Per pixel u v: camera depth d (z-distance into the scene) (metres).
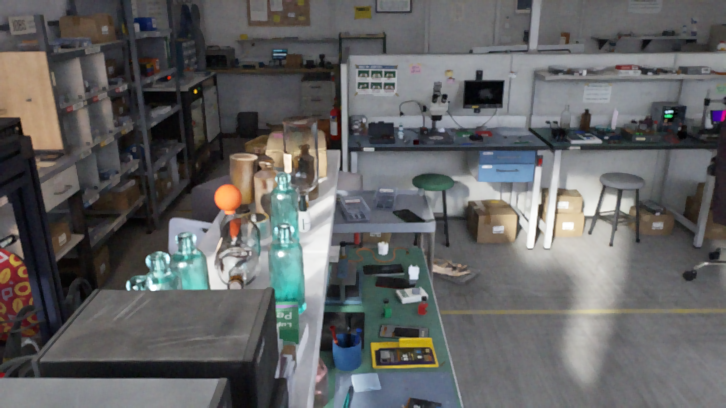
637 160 4.444
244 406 0.489
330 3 7.247
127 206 3.987
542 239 4.225
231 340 0.498
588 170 4.469
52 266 1.124
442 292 3.479
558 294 3.449
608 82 4.242
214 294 0.576
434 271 3.664
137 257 3.969
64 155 3.078
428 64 4.192
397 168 4.456
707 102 3.929
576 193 4.230
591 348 2.921
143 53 4.701
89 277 3.280
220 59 6.927
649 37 7.155
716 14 7.329
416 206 2.566
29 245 1.085
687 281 3.596
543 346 2.940
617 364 2.794
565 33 7.081
